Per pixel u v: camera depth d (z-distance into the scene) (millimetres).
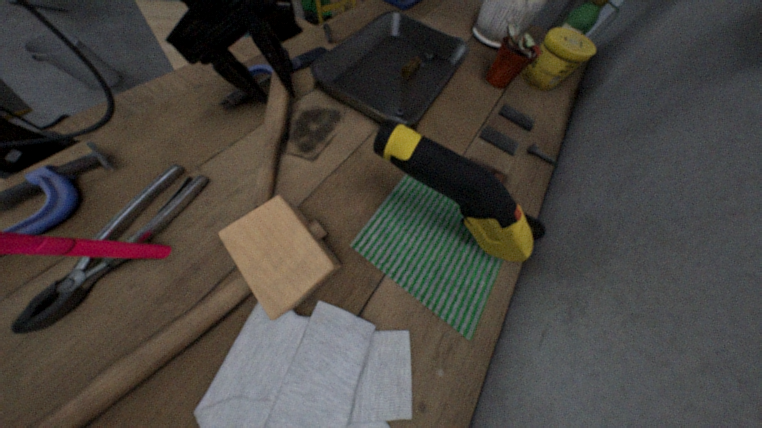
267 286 158
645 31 359
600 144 273
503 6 402
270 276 162
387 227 253
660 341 116
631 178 199
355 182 277
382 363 192
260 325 189
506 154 334
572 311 169
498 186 148
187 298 198
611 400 119
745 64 172
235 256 165
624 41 409
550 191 306
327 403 170
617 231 178
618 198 198
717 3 247
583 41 373
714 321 105
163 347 150
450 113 362
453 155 150
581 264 188
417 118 291
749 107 150
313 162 283
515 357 188
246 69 260
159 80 537
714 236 124
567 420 130
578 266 190
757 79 157
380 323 208
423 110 300
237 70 259
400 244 246
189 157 264
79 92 1271
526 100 406
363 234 246
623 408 113
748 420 82
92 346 176
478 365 202
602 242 184
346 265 229
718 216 128
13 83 1243
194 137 278
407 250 244
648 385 110
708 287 113
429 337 208
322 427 166
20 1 197
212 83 326
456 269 241
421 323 213
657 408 103
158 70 1430
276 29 547
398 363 194
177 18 1008
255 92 255
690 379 100
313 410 166
